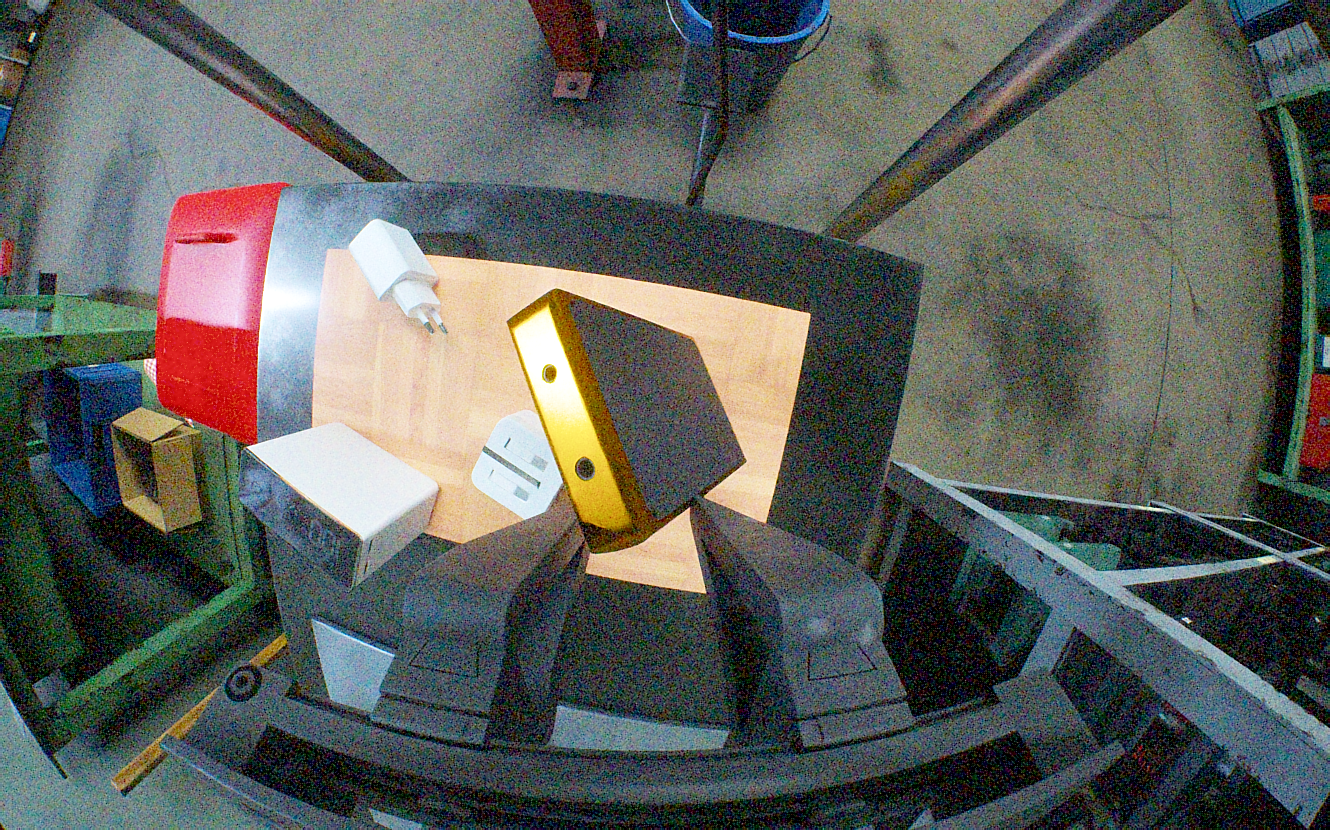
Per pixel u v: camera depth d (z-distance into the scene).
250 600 0.683
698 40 0.526
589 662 0.301
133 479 0.583
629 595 0.291
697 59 0.446
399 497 0.239
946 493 0.600
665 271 0.261
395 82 0.718
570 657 0.301
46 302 0.591
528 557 0.083
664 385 0.155
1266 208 0.596
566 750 0.052
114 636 0.422
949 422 0.786
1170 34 0.544
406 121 0.732
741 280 0.261
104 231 0.769
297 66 0.705
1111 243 0.709
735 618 0.103
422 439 0.279
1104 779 0.221
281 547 0.300
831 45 0.687
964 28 0.655
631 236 0.259
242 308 0.374
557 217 0.258
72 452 0.579
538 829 0.052
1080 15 0.070
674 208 0.256
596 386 0.111
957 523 0.555
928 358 0.770
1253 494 0.776
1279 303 0.652
